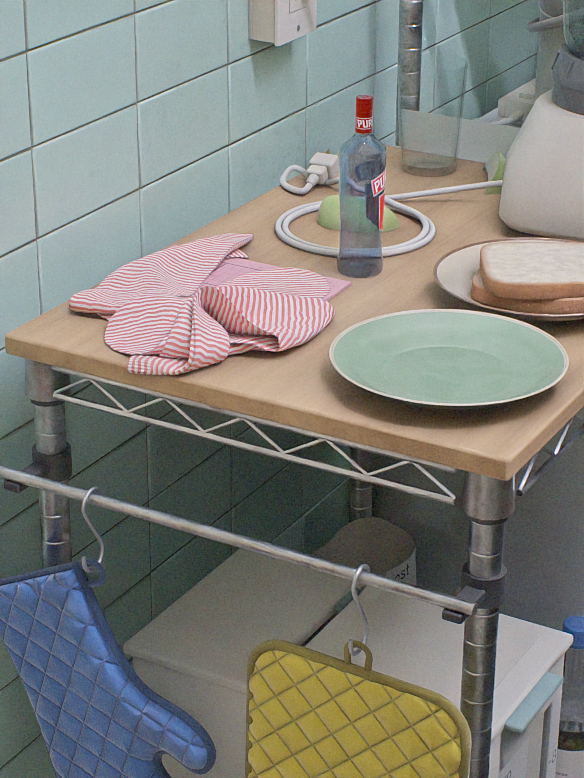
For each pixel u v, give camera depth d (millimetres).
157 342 1453
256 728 1460
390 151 1931
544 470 1374
